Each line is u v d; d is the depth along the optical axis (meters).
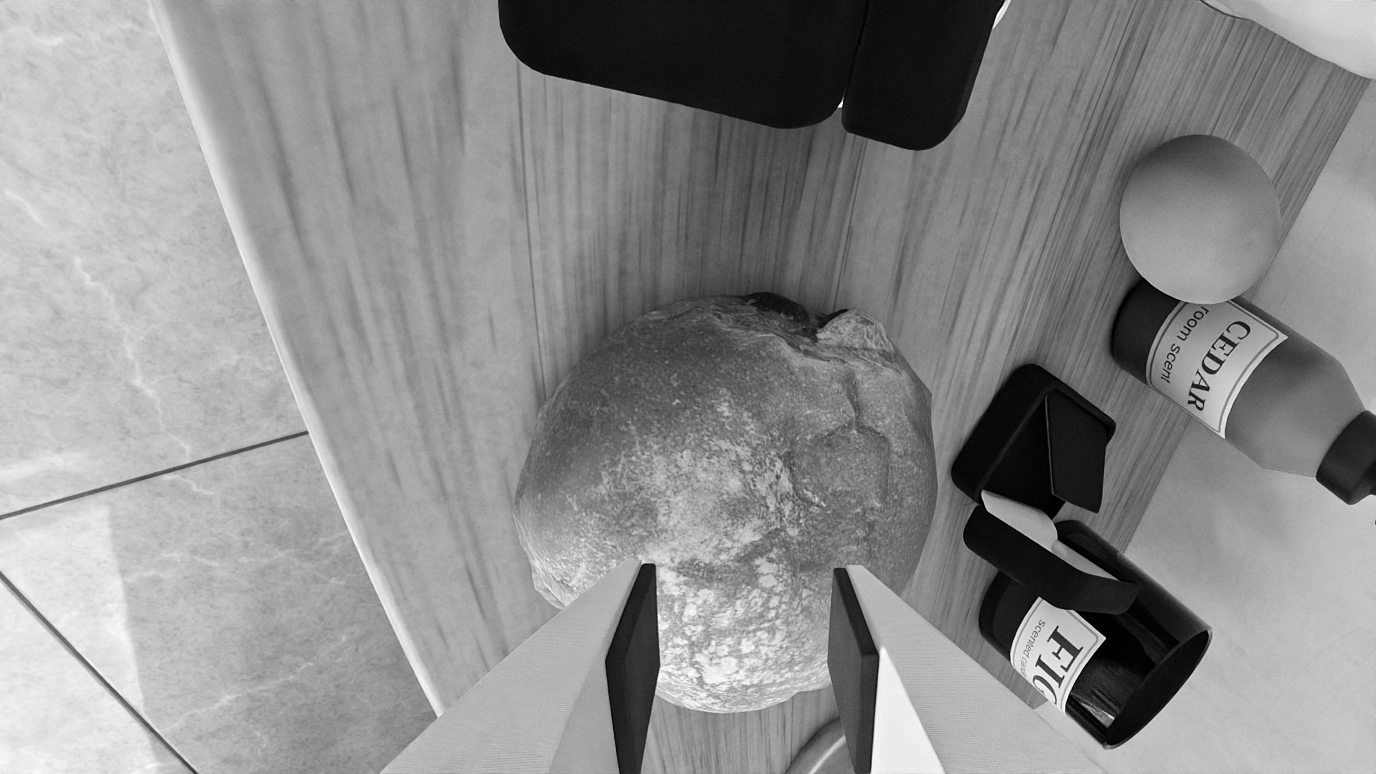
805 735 0.279
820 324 0.137
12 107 0.147
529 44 0.057
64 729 0.317
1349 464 0.222
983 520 0.225
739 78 0.066
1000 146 0.143
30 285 0.191
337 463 0.081
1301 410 0.217
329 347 0.070
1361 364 0.288
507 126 0.069
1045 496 0.272
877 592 0.089
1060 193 0.169
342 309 0.068
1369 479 0.224
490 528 0.114
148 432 0.284
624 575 0.076
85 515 0.273
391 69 0.053
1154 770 0.491
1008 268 0.179
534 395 0.104
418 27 0.052
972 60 0.082
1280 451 0.230
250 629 0.423
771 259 0.124
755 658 0.134
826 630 0.140
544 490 0.101
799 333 0.122
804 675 0.152
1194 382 0.229
